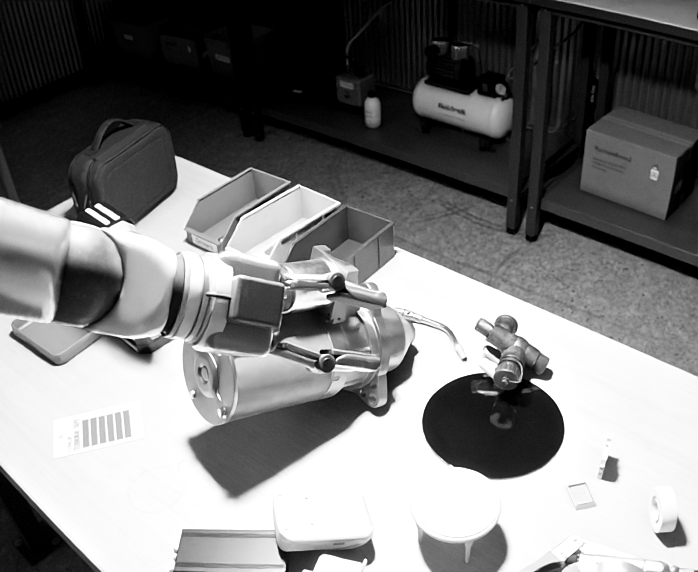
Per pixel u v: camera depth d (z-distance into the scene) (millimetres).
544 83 2333
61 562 1743
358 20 3556
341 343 988
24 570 1725
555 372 1104
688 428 995
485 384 1091
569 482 942
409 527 908
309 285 579
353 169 3211
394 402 1079
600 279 2503
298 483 973
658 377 1078
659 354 2193
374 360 600
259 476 986
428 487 878
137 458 1021
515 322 1112
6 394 1136
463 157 2885
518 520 903
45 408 1107
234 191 1495
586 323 2330
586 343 1149
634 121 2538
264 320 521
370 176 3154
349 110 3294
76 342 1190
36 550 1760
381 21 3471
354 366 593
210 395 926
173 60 3925
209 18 4296
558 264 2585
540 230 2759
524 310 1223
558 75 2994
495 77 2786
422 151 2943
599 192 2595
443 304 1249
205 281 520
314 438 1034
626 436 995
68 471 1006
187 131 3637
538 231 2700
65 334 1242
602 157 2516
